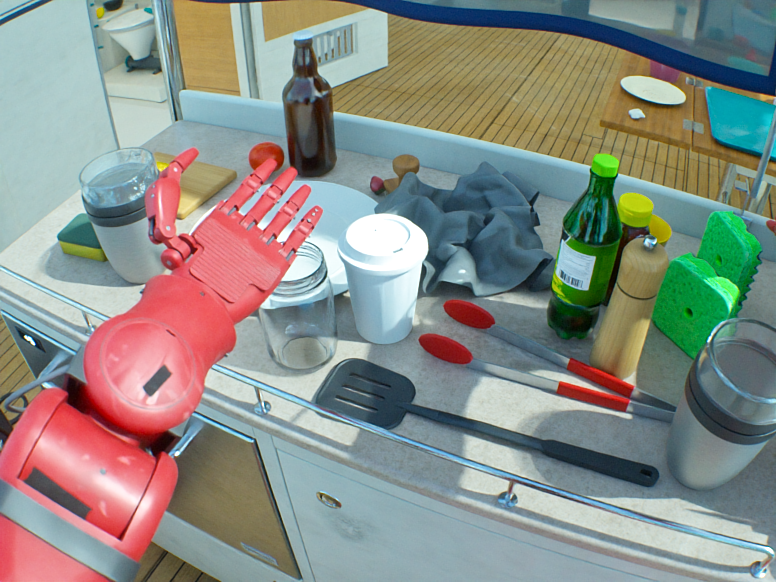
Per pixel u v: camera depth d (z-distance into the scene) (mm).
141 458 336
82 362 333
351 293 680
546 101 3322
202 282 441
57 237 835
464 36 4175
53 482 295
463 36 4175
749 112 1610
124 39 3341
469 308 713
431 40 4098
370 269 625
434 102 3288
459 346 667
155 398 340
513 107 3249
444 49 3953
